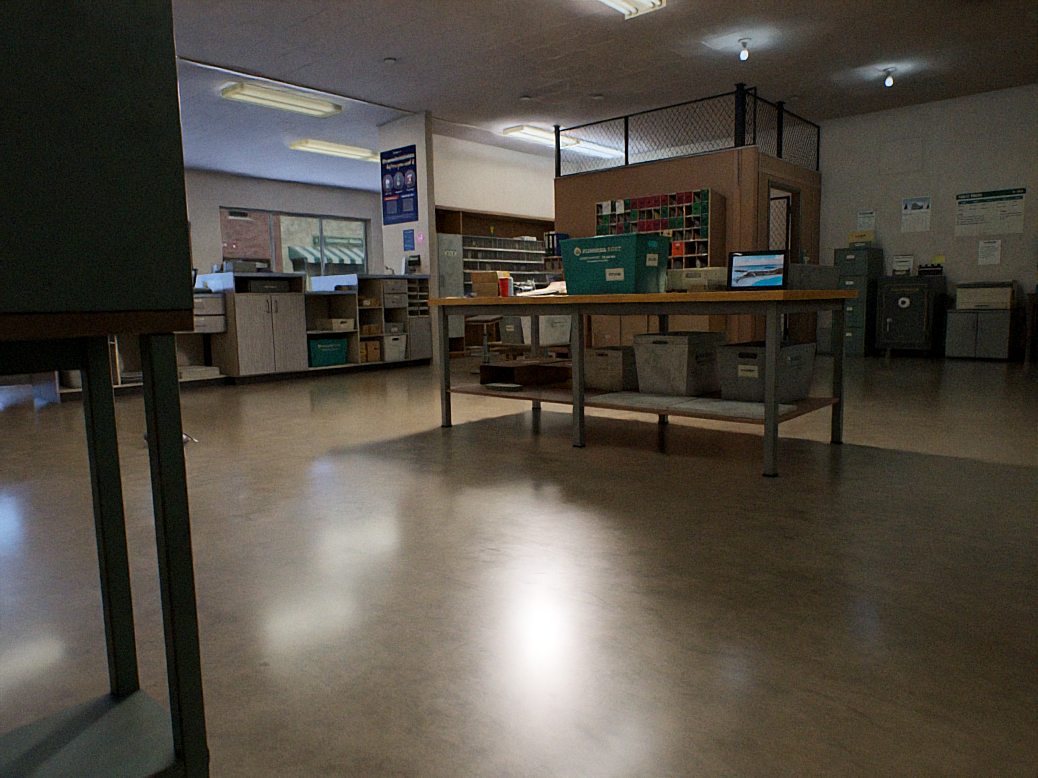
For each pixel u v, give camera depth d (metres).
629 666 1.510
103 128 0.844
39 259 0.804
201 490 3.023
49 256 0.811
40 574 2.102
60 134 0.812
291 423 4.676
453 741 1.265
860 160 9.058
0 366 1.005
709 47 6.461
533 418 4.679
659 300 3.280
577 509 2.641
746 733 1.271
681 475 3.112
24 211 0.790
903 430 4.021
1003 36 6.333
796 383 3.595
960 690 1.394
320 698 1.412
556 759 1.210
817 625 1.679
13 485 3.175
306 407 5.385
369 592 1.923
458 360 9.353
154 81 0.883
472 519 2.546
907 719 1.303
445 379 4.384
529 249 10.784
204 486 3.089
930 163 8.547
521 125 9.177
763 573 1.999
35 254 0.801
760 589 1.891
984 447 3.544
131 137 0.868
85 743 1.020
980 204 8.253
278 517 2.617
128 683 1.149
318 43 6.166
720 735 1.267
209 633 1.702
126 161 0.865
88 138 0.833
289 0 5.280
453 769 1.190
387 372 7.945
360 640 1.651
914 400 5.121
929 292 8.121
